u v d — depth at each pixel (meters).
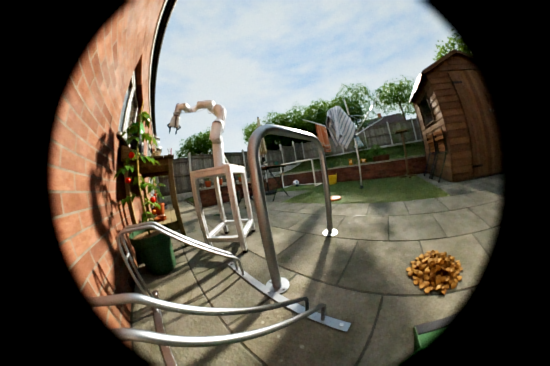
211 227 1.464
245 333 0.096
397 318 0.140
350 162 3.546
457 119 0.647
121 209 0.539
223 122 1.068
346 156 8.532
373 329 0.153
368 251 0.598
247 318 0.314
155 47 0.779
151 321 0.149
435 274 0.178
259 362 0.117
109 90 0.261
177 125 0.986
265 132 0.538
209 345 0.053
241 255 0.831
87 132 0.160
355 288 0.377
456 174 0.798
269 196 3.312
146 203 0.655
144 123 1.632
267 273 0.618
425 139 1.776
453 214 0.406
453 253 0.185
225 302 0.395
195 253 0.837
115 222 0.397
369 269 0.457
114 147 0.493
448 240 0.277
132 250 0.513
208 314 0.116
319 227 1.127
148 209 1.320
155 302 0.072
